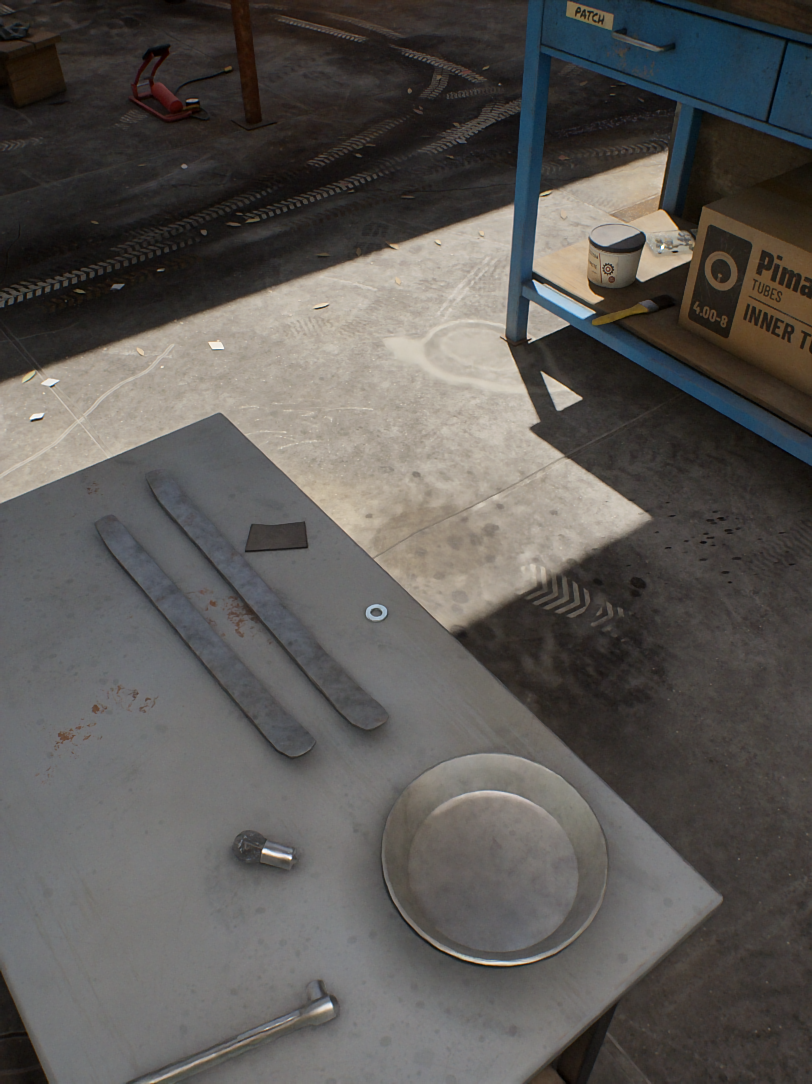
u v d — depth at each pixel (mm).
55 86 3524
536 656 1560
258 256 2589
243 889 652
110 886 654
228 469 983
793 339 1753
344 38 4002
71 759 729
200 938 627
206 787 710
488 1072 567
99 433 2015
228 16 4257
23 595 856
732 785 1381
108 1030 586
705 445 1962
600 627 1604
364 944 623
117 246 2641
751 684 1514
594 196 2842
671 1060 1115
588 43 1694
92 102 3476
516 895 633
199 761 727
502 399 2089
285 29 4104
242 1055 575
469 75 3644
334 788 708
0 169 3040
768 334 1794
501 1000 597
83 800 703
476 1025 586
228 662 787
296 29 4102
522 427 2014
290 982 606
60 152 3136
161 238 2672
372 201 2834
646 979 1183
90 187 2931
